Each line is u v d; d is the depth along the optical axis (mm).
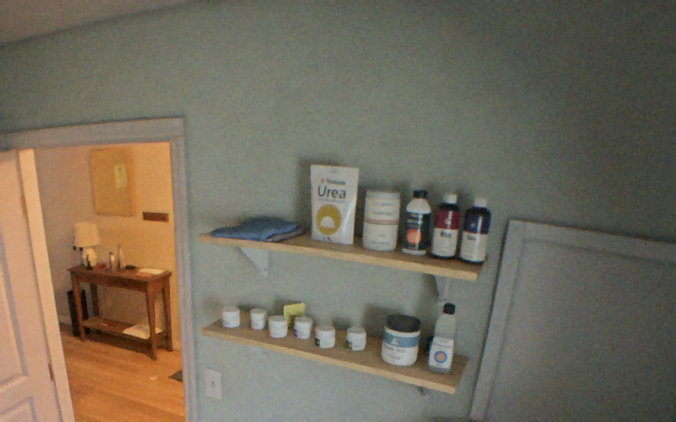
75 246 5399
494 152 1113
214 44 1348
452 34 1042
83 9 1322
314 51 1222
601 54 916
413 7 1057
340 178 1248
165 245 4799
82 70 1616
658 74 883
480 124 1101
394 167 1258
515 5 955
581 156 1017
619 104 937
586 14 901
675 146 916
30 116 1830
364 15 1119
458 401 1446
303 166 1387
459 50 1050
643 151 949
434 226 1168
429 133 1173
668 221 977
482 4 984
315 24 1187
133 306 5368
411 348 1306
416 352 1327
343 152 1310
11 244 2073
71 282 5722
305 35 1213
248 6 1249
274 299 1634
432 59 1089
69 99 1700
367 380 1581
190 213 1657
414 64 1115
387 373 1309
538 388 1294
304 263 1523
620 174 990
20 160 2013
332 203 1279
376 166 1281
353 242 1329
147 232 4843
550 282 1167
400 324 1288
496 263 1226
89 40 1548
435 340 1263
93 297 5500
